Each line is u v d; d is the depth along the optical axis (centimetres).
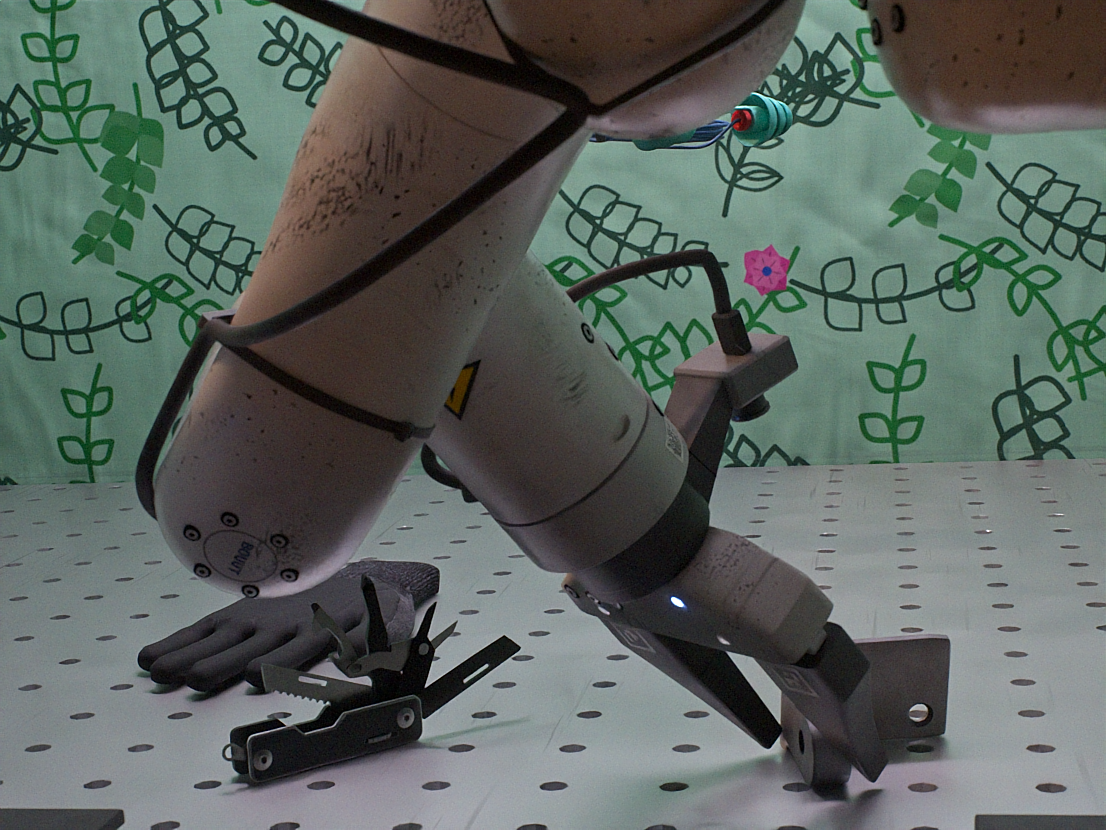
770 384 76.3
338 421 62.2
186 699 98.6
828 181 155.3
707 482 75.6
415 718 89.2
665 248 158.2
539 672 100.1
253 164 163.0
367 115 60.4
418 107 59.0
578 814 78.4
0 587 128.2
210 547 66.7
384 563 120.0
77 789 85.0
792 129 155.1
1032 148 152.3
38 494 165.1
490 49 57.1
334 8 45.9
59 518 153.0
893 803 77.7
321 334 61.1
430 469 76.0
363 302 61.0
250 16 161.1
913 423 157.0
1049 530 128.4
